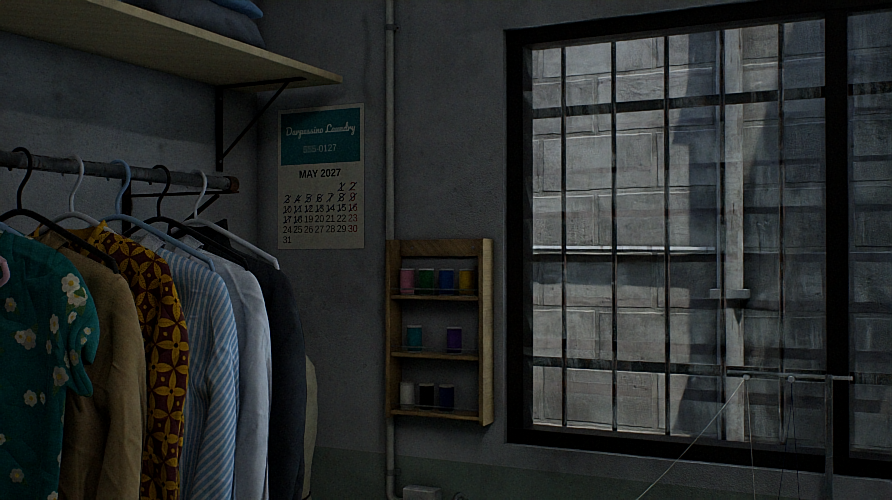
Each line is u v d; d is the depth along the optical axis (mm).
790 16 1803
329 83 2167
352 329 2210
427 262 2119
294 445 1590
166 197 2044
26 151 1359
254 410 1509
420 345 2092
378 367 2176
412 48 2140
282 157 2302
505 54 2053
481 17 2062
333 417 2232
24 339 1223
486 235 2053
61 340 1176
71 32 1673
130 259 1369
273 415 1583
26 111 1709
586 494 1946
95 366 1288
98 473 1299
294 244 2284
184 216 2097
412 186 2138
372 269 2185
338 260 2229
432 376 2112
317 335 2255
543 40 2016
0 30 1660
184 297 1482
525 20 2014
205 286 1451
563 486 1969
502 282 2035
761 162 2818
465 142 2078
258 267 1621
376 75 2184
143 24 1617
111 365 1283
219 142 2202
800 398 2763
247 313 1522
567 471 1965
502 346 2034
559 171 3110
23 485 1240
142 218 1977
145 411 1286
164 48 1802
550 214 3123
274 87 2217
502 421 2033
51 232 1337
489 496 2046
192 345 1467
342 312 2223
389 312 2093
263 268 1617
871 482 1701
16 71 1690
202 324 1461
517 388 2040
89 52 1836
